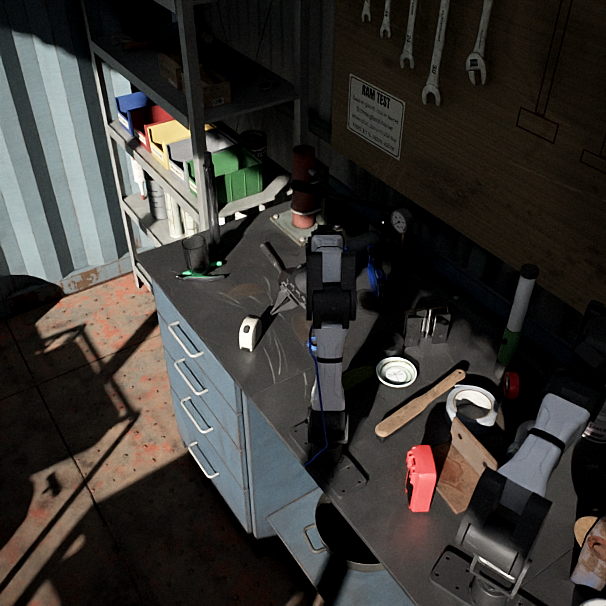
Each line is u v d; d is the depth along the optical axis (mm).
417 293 1853
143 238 3375
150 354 2953
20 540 2268
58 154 2903
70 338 3033
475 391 1515
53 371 2875
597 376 1009
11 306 3126
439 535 1290
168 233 2790
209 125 2519
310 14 2120
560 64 1332
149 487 2427
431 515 1323
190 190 2340
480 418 1453
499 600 1136
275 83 2191
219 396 1857
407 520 1315
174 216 2704
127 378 2842
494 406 1480
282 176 2432
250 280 1900
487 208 1644
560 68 1336
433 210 1819
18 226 2965
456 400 1522
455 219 1757
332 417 1341
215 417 1972
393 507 1337
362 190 2228
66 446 2567
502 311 1751
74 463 2507
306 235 2050
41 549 2243
